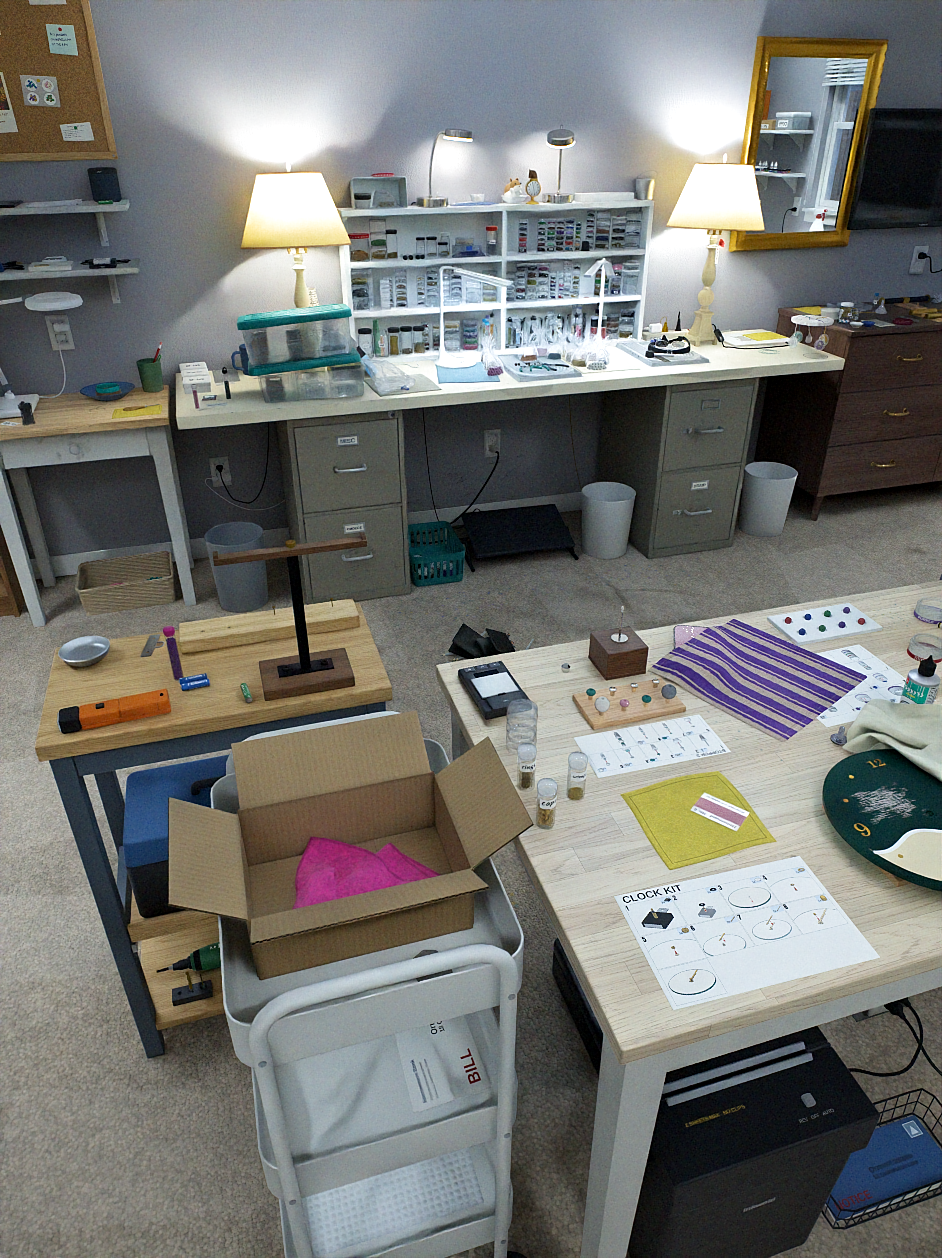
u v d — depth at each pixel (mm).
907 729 1210
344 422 2787
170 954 1709
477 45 2849
